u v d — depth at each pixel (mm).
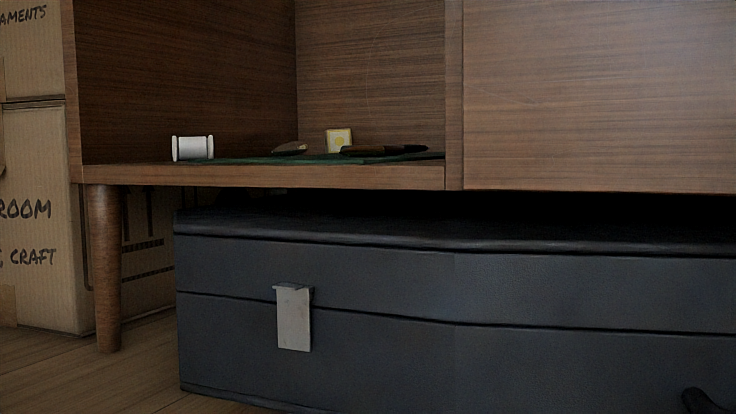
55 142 663
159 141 687
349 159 529
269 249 471
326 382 459
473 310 407
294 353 469
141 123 664
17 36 681
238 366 494
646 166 366
